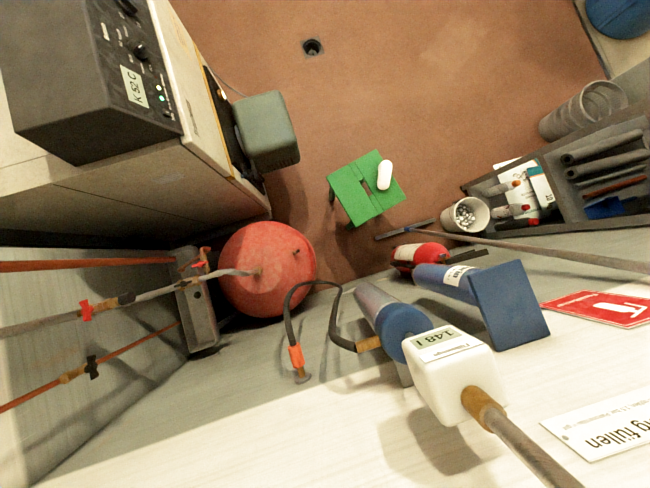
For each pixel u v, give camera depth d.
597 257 0.550
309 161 1.724
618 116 0.811
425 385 0.228
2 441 0.455
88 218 0.860
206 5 1.852
